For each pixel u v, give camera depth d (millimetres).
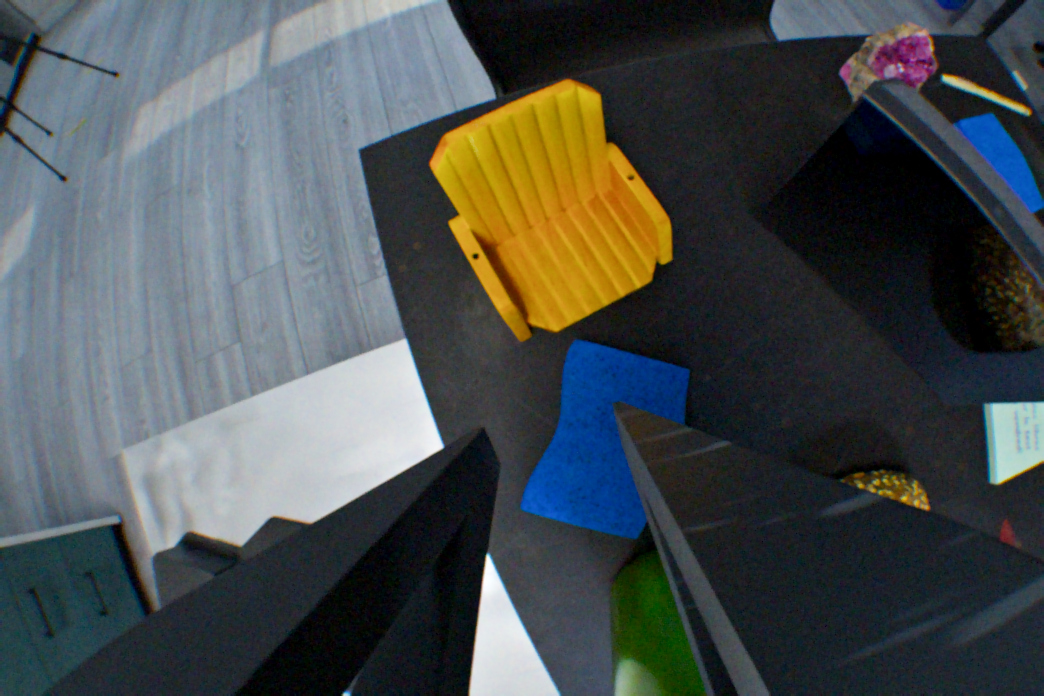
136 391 971
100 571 729
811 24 1168
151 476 369
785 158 281
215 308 1010
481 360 259
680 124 283
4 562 427
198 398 974
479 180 209
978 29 1225
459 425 254
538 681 349
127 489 925
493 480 77
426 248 269
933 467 251
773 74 292
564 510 221
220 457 375
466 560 60
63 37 1270
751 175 278
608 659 233
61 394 960
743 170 279
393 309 1014
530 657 353
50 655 422
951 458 252
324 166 1070
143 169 1081
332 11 1166
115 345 990
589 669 232
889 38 242
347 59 1127
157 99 1129
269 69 1130
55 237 1048
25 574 476
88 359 981
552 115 195
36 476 907
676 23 553
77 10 1314
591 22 516
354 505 50
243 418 382
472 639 55
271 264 1029
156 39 1189
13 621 370
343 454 379
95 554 740
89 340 991
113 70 1174
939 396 255
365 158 278
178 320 1004
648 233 255
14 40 582
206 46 1163
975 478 249
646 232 257
